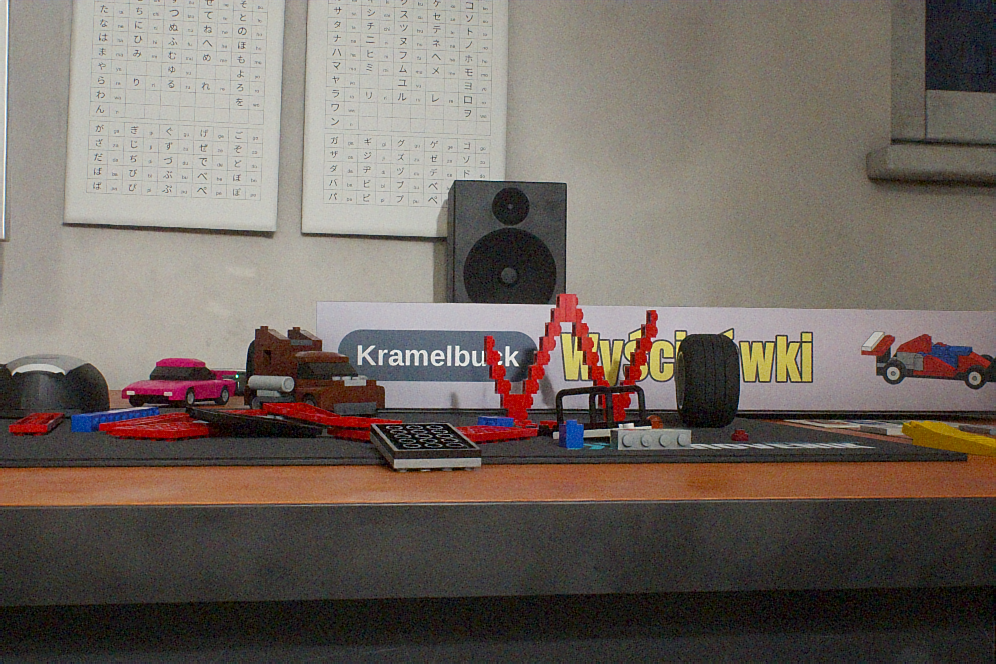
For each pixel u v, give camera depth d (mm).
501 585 329
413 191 1192
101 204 1149
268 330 671
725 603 374
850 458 458
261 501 322
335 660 355
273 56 1171
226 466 416
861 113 1283
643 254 1243
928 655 384
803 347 737
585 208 1235
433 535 326
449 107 1198
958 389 748
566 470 414
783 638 377
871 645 381
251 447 458
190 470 401
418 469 407
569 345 720
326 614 355
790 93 1271
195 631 349
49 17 1158
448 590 327
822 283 1273
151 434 483
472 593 328
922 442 526
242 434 526
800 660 377
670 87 1251
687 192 1252
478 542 328
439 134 1196
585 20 1239
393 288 1203
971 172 1248
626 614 369
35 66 1155
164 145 1157
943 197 1296
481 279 1098
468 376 713
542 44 1231
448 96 1198
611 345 723
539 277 1104
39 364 618
